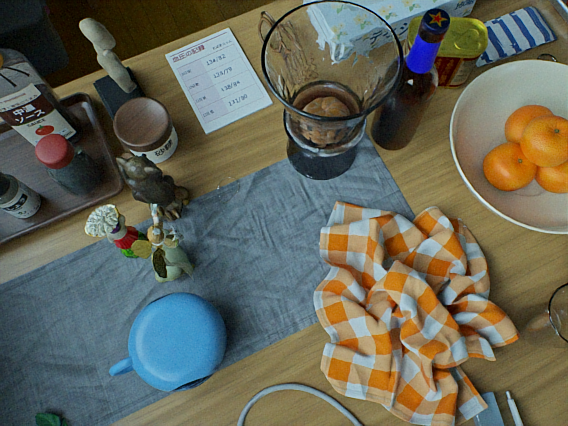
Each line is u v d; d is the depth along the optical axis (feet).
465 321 1.833
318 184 2.125
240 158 2.173
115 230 1.747
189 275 1.971
